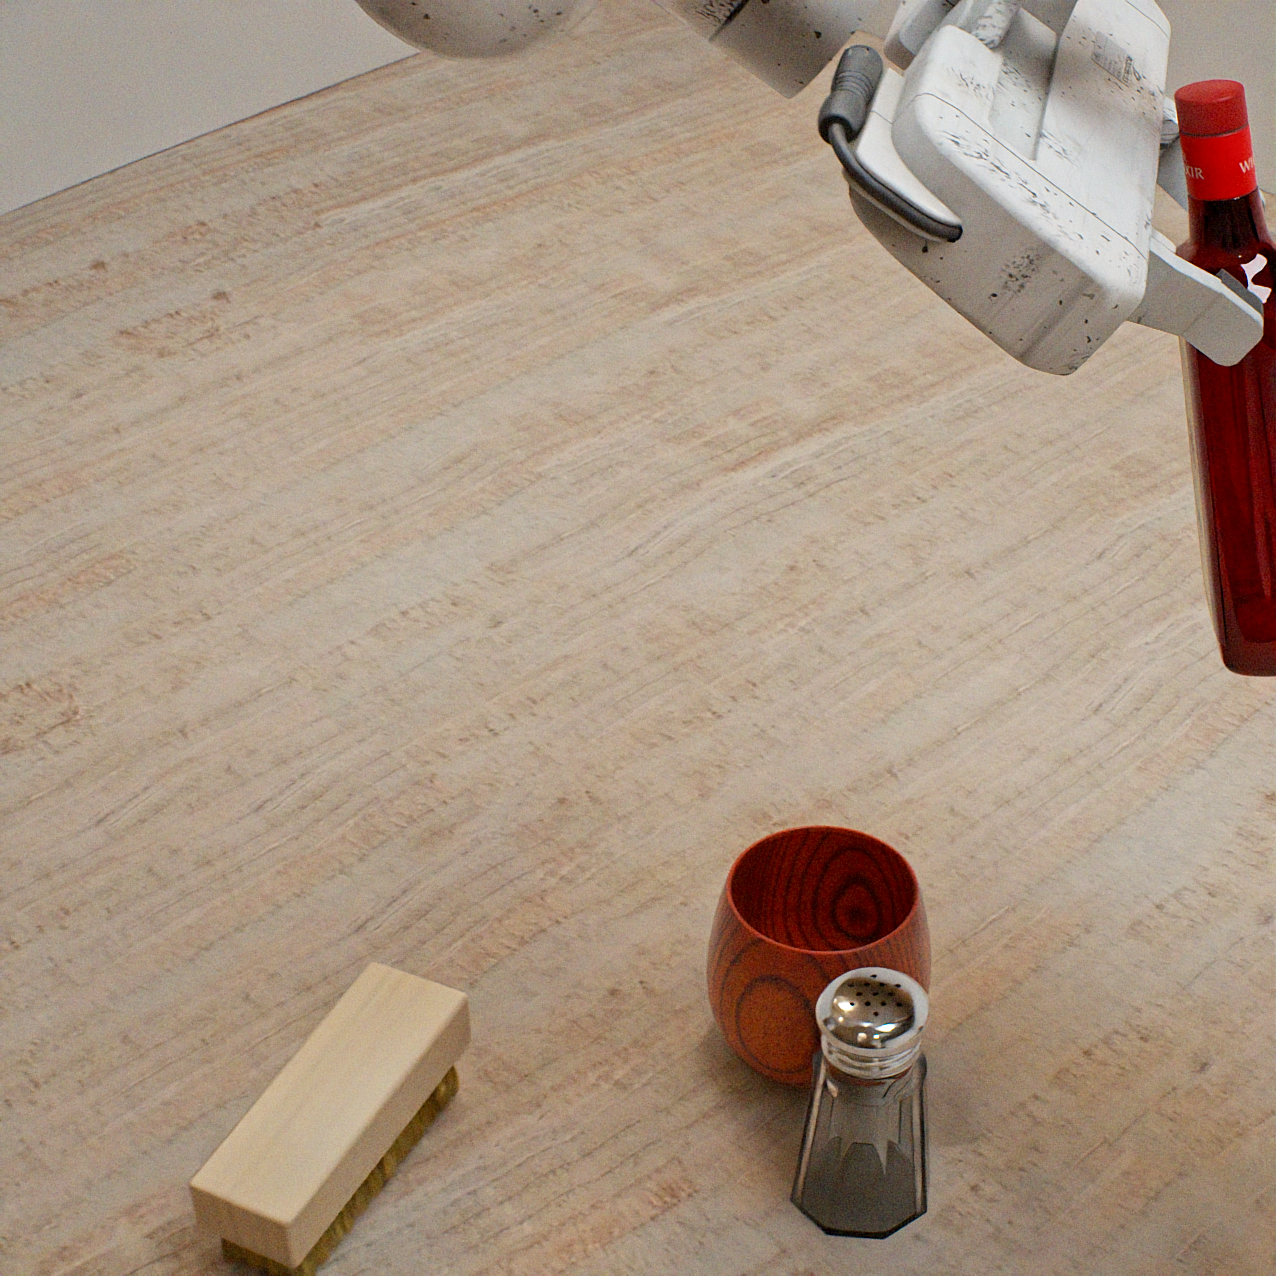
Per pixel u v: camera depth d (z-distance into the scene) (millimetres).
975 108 634
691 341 1341
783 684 1102
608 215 1460
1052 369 636
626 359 1327
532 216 1460
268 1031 936
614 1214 863
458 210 1468
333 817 1035
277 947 973
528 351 1335
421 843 1021
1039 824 1025
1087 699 1091
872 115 631
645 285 1391
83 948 972
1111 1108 898
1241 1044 922
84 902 994
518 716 1087
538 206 1470
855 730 1076
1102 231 630
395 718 1087
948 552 1181
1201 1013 936
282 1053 927
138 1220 861
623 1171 879
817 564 1175
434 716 1088
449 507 1217
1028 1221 856
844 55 651
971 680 1103
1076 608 1144
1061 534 1192
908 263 631
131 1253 849
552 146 1535
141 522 1211
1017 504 1213
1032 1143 886
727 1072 917
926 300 1375
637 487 1229
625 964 964
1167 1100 900
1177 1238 847
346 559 1183
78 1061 923
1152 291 667
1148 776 1048
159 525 1208
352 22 1603
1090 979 952
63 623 1145
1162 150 741
